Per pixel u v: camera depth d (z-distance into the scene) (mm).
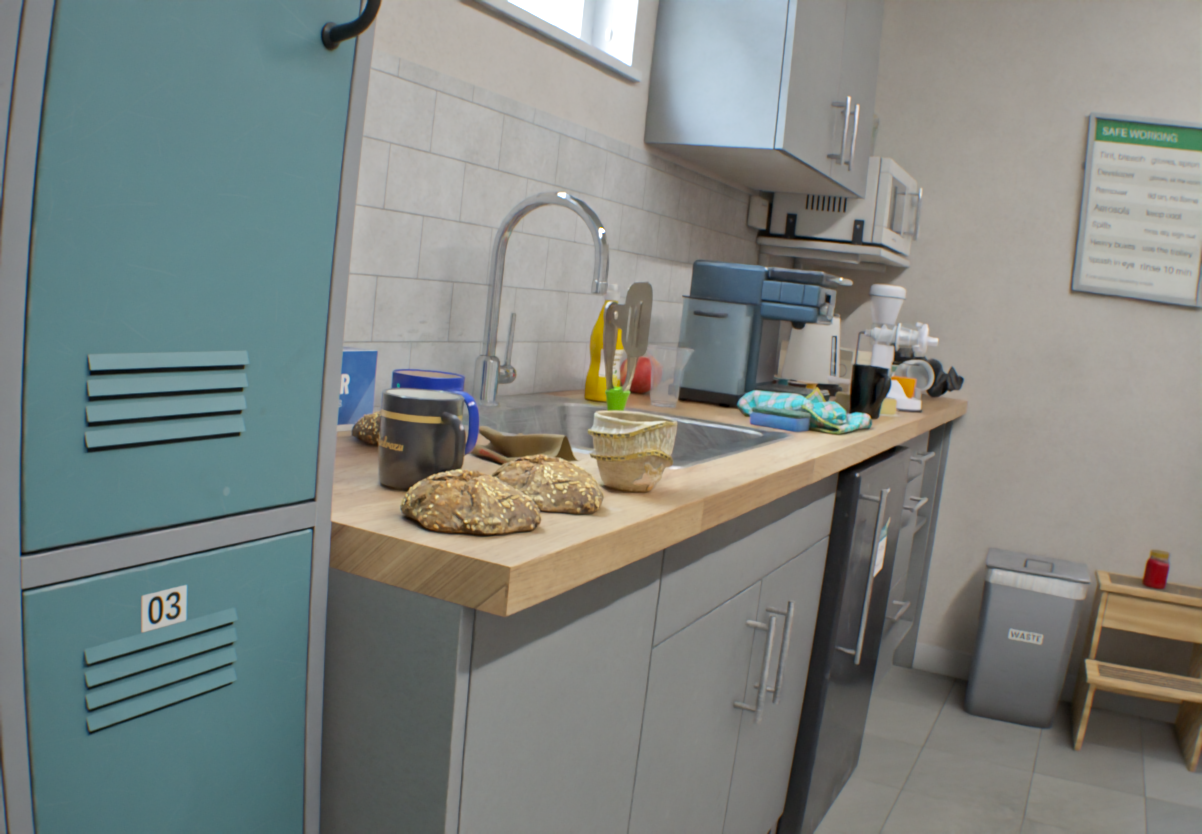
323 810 895
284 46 693
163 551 674
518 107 1795
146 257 623
